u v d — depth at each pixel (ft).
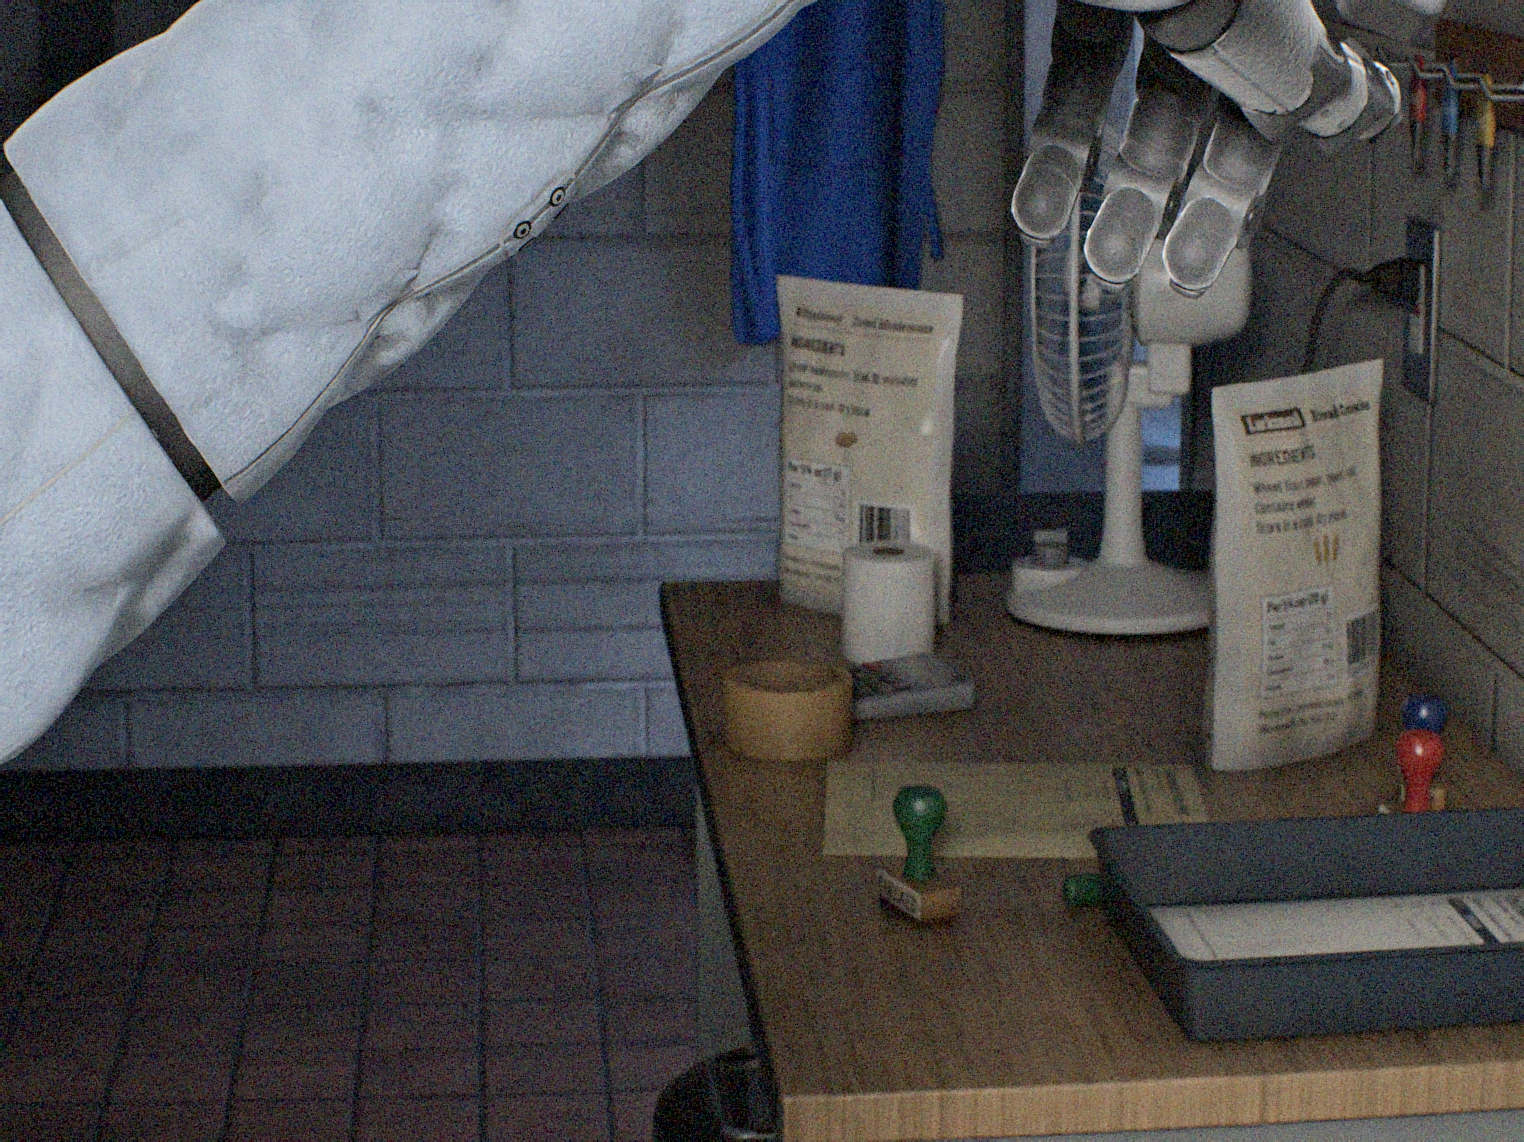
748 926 6.880
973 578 9.900
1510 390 8.043
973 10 15.808
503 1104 12.954
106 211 1.722
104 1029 13.682
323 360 1.785
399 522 16.034
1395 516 9.130
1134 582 9.337
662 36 1.797
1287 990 6.192
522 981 14.307
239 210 1.735
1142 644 9.139
